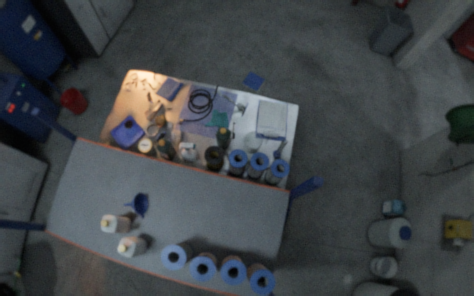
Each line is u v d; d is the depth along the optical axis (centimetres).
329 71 297.6
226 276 92.4
